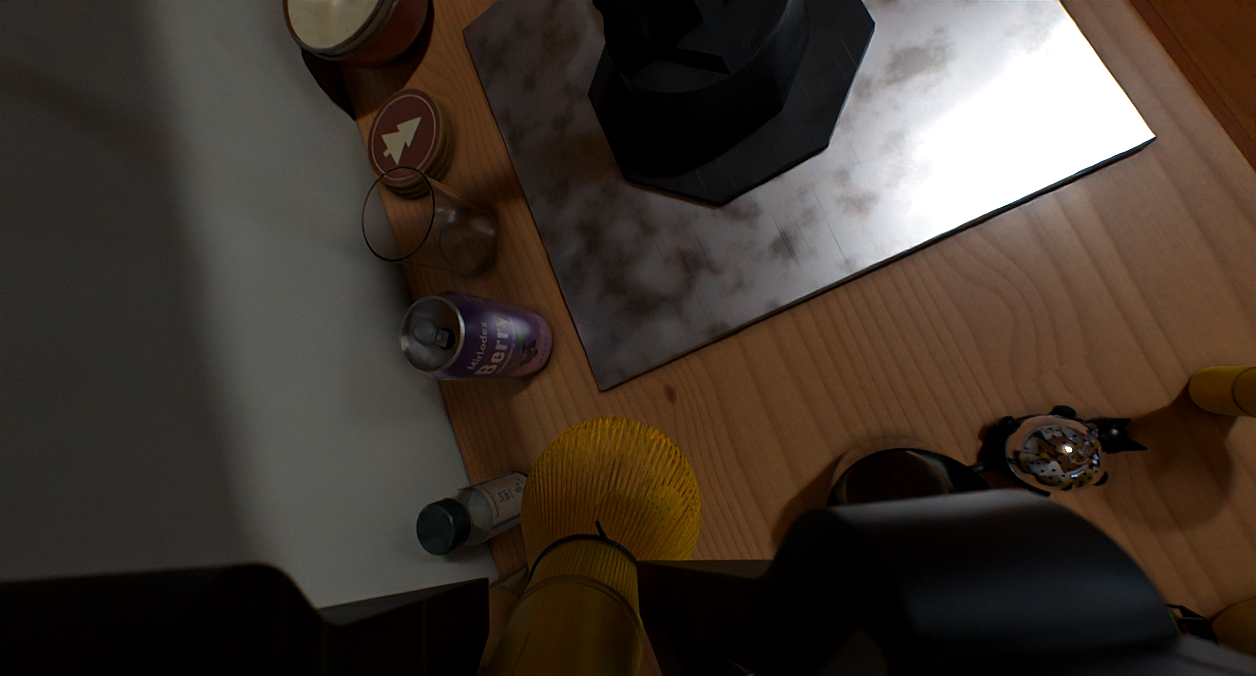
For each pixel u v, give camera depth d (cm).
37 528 22.9
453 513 35.5
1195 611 27.9
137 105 35.4
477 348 34.5
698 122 34.3
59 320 26.7
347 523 35.8
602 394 42.5
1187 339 28.6
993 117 31.8
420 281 51.0
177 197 35.1
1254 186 27.9
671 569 7.9
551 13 45.2
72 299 27.6
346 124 54.8
